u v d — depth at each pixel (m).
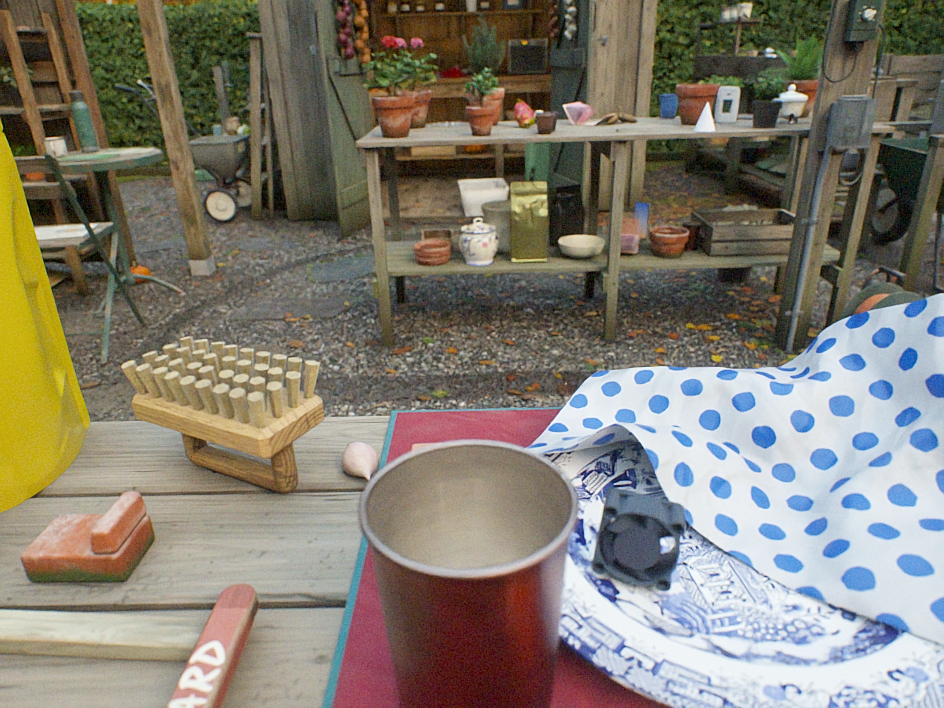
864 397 0.413
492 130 2.595
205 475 0.460
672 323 2.857
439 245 2.771
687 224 2.787
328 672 0.310
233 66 6.688
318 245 4.196
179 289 3.353
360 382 2.430
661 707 0.288
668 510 0.335
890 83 3.878
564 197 2.798
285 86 4.449
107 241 3.612
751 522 0.380
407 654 0.239
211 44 6.533
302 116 4.528
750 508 0.387
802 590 0.332
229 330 2.929
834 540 0.351
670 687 0.274
